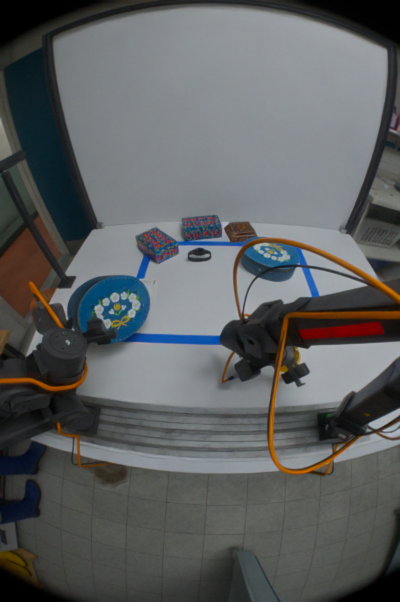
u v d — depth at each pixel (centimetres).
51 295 170.8
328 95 43.1
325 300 23.6
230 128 61.2
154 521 74.7
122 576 44.6
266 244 75.4
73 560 46.9
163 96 50.7
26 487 73.7
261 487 86.3
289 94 46.5
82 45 25.6
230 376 49.4
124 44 29.6
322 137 58.7
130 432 42.7
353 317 16.1
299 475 88.2
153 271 78.3
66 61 30.5
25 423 28.5
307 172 72.7
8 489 72.1
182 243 87.7
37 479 82.3
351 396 32.3
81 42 24.0
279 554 56.4
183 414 46.0
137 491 85.9
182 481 90.4
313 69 35.2
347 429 30.2
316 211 87.7
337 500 74.1
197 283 74.1
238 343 38.7
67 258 200.6
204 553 61.1
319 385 51.5
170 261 81.2
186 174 78.4
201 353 58.8
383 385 20.9
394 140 93.2
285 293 70.5
